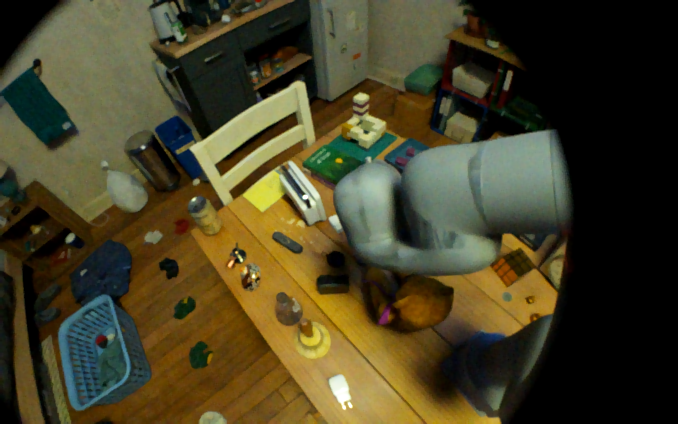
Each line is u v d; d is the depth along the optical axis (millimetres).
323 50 1905
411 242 278
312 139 953
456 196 204
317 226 765
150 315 1582
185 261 1736
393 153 824
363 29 1937
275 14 1567
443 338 540
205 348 1377
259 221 824
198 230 862
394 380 521
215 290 1571
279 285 695
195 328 1472
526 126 1266
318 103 2323
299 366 581
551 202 147
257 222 824
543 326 285
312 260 711
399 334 566
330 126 2117
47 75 1453
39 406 1180
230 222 849
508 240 608
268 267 731
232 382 1277
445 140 1772
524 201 163
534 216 162
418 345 545
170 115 2105
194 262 1715
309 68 2063
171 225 1940
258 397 1215
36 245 1746
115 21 1492
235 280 733
